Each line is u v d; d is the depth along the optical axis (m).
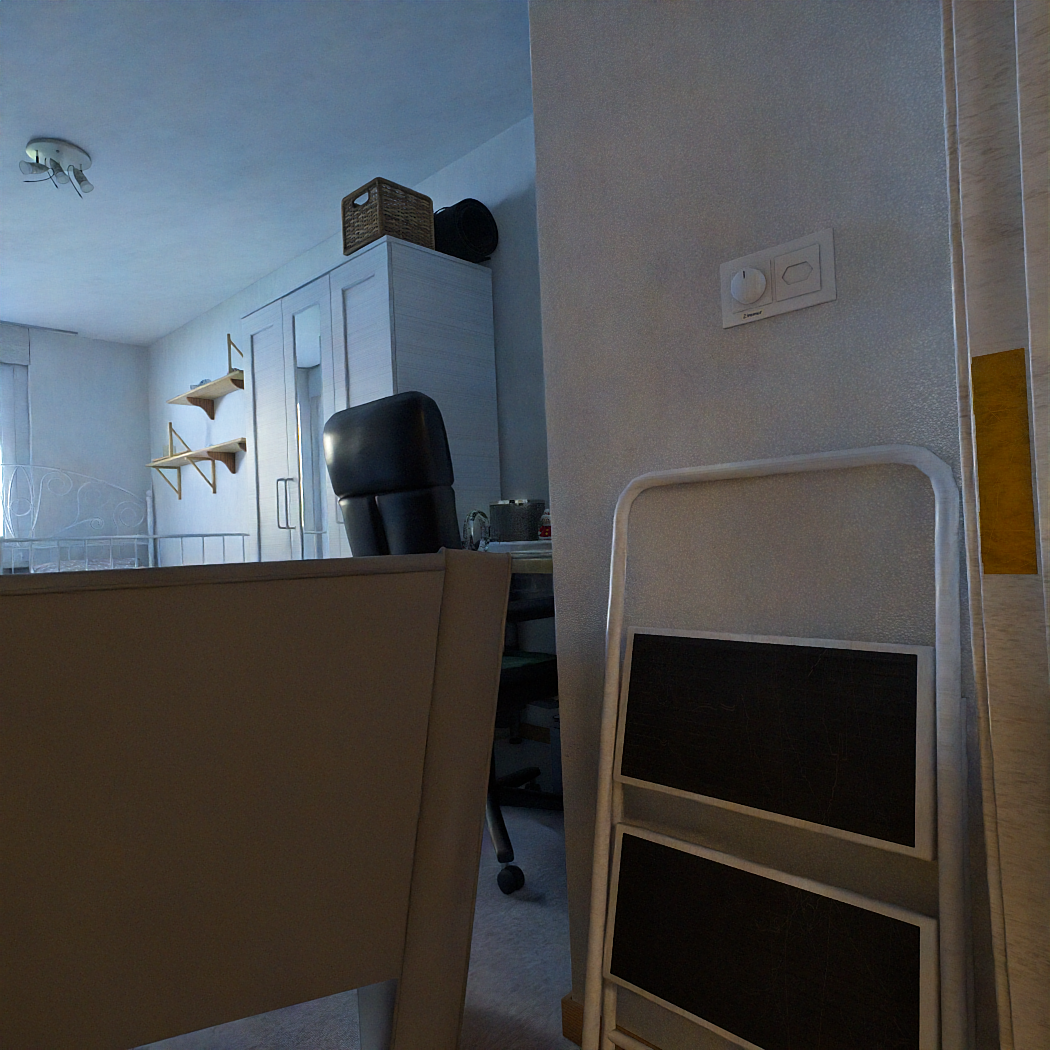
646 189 1.043
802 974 0.786
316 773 0.783
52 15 2.229
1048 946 0.547
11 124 2.769
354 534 1.821
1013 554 0.556
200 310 4.930
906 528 0.810
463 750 0.843
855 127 0.843
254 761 0.759
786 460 0.882
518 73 2.572
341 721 0.788
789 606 0.904
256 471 3.342
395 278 2.621
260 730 0.759
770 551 0.920
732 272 0.942
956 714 0.720
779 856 0.918
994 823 0.572
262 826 0.767
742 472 0.923
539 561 1.784
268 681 0.758
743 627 0.947
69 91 2.586
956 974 0.686
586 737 1.134
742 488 0.945
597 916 0.966
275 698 0.762
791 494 0.900
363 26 2.313
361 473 1.728
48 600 0.684
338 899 0.802
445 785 0.841
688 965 0.873
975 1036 0.703
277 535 3.220
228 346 4.282
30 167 2.857
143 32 2.309
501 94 2.687
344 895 0.804
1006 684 0.561
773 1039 0.792
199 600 0.729
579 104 1.127
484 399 2.908
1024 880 0.556
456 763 0.842
